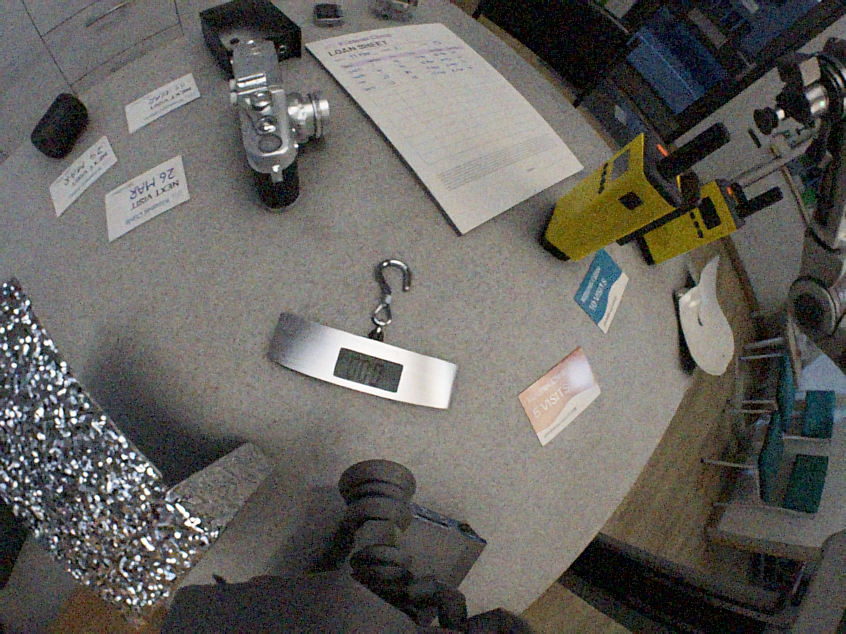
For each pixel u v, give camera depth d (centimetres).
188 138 22.3
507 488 22.8
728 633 13.5
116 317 18.0
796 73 7.4
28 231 15.8
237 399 19.6
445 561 16.9
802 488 68.1
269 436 19.6
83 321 17.0
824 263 16.4
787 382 107.3
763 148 113.9
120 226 19.1
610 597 37.3
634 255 32.5
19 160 15.7
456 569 16.9
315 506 19.2
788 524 66.1
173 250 20.3
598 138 36.4
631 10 130.9
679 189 16.2
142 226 19.9
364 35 29.4
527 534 22.3
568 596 91.7
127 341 18.0
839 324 15.3
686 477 121.1
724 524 108.5
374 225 24.8
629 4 126.2
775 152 105.4
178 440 17.7
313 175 24.5
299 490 19.2
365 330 22.9
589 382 26.7
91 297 17.5
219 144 22.9
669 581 30.8
